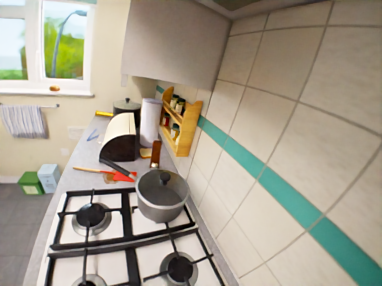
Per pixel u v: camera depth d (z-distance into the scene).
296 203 0.224
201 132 0.551
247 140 0.344
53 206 0.379
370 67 0.116
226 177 0.415
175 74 0.402
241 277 0.327
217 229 0.445
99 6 0.774
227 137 0.416
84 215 0.373
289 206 0.236
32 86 0.912
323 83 0.180
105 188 0.529
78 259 0.278
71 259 0.270
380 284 0.084
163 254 0.365
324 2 0.147
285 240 0.234
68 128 1.149
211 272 0.343
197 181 0.577
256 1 0.226
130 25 0.285
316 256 0.174
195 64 0.408
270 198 0.278
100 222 0.378
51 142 1.136
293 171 0.235
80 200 0.436
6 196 0.930
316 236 0.182
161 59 0.363
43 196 1.131
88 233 0.322
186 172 0.675
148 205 0.376
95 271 0.269
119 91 1.208
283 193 0.251
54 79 0.992
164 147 0.959
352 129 0.147
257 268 0.284
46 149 1.141
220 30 0.374
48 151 1.160
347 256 0.132
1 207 0.825
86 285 0.221
